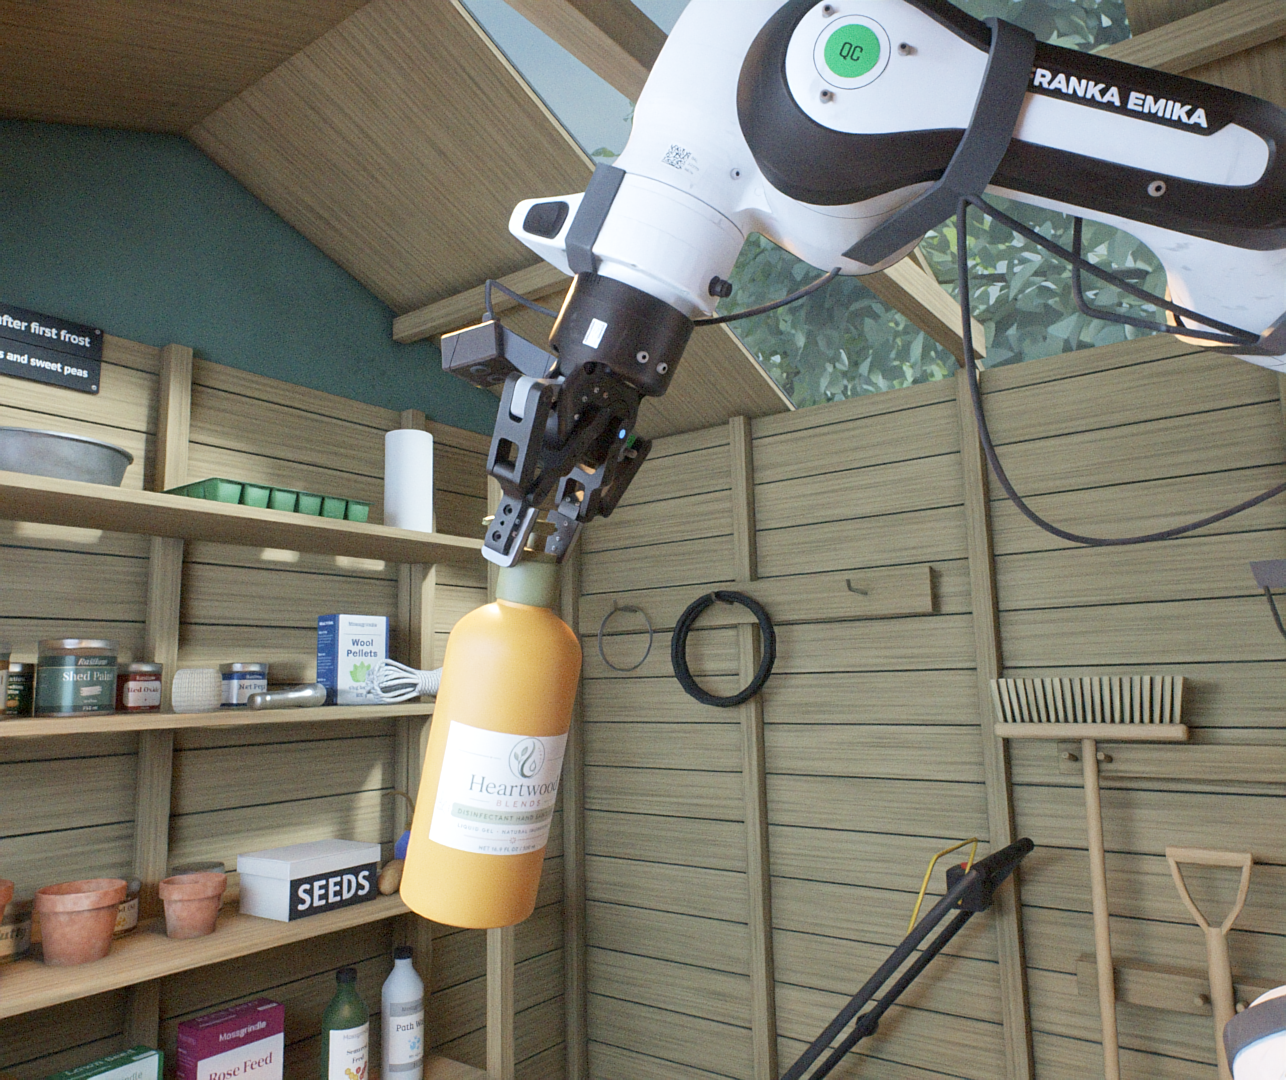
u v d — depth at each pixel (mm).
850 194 425
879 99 397
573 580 2675
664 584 2529
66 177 1724
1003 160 401
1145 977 1676
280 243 2074
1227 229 401
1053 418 1974
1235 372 1785
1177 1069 1721
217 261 1948
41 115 1679
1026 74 394
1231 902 1700
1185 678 1704
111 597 1704
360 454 2181
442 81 1673
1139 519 1856
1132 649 1839
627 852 2507
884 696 2129
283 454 2019
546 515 2678
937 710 2054
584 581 2699
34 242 1668
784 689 2281
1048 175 401
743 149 509
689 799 2409
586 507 570
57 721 1303
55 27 1403
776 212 505
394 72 1676
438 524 2349
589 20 967
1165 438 1844
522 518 527
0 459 1325
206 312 1916
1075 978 1837
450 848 520
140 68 1594
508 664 519
